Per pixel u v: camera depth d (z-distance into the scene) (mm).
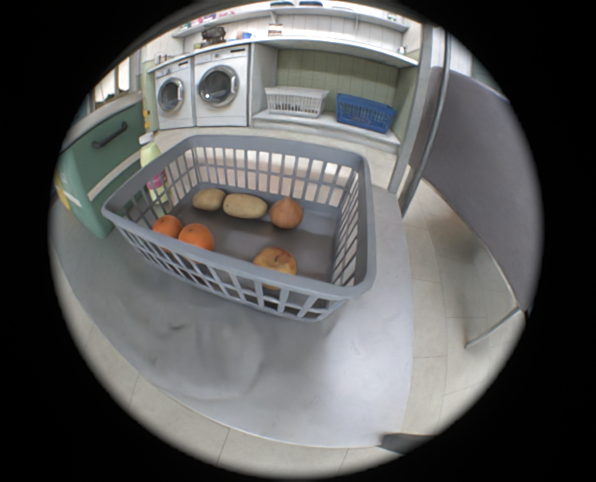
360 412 195
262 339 287
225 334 285
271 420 186
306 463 203
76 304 359
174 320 284
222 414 181
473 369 334
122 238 394
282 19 1189
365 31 1128
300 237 445
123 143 369
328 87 1742
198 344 263
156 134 1712
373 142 1506
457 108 344
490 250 348
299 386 234
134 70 1510
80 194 259
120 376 271
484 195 348
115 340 212
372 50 928
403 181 1164
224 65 1249
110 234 397
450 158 441
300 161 1195
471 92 266
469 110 304
